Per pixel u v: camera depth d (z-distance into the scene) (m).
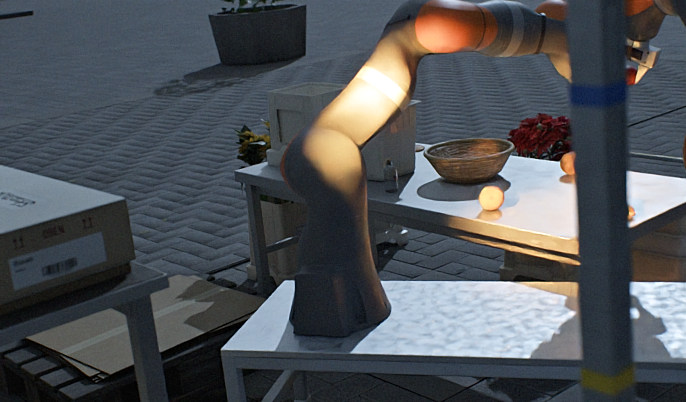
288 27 10.437
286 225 3.690
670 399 2.625
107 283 1.599
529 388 2.773
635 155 5.132
